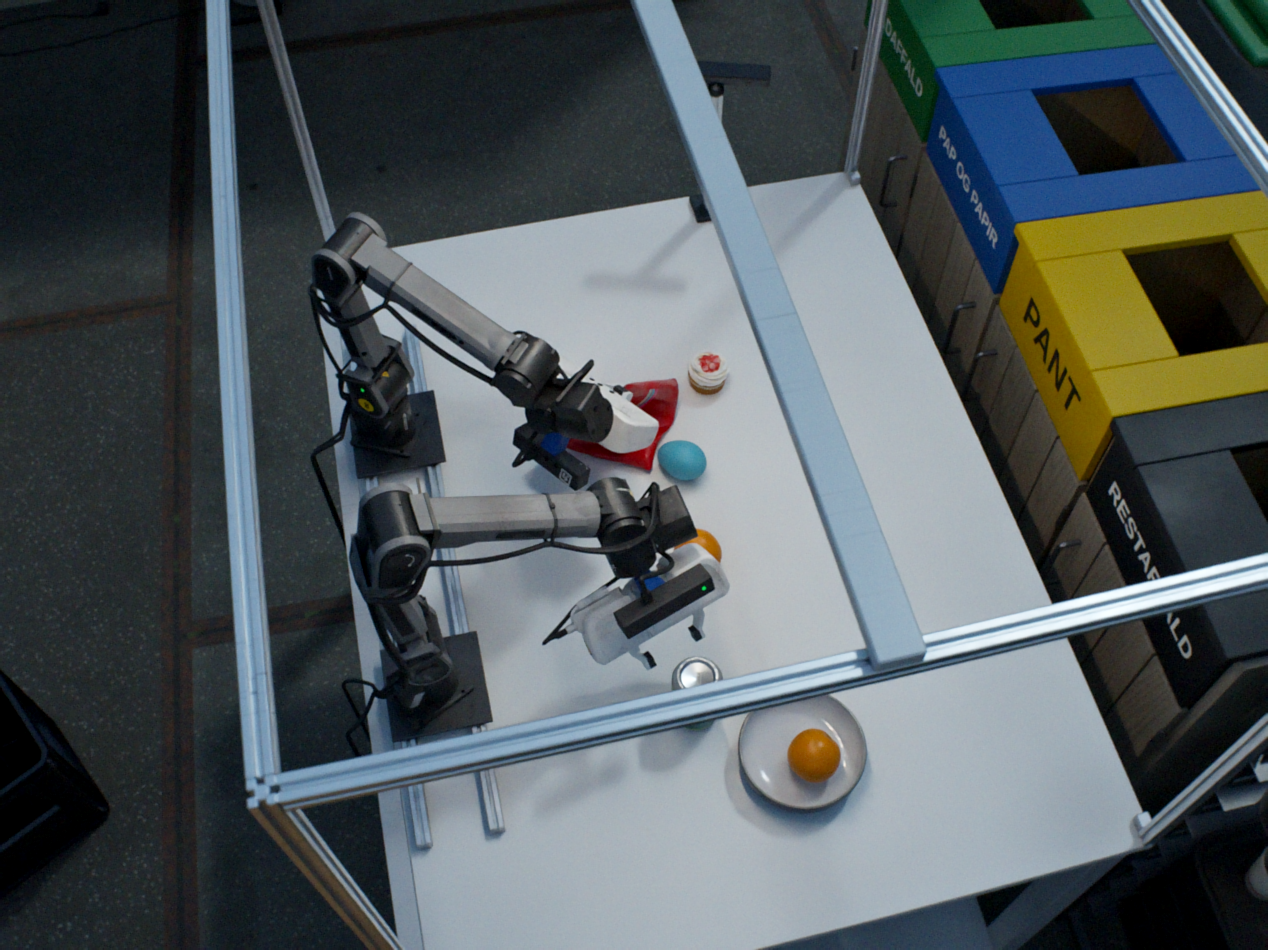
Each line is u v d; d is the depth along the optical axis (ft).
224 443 3.086
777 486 6.264
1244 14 7.756
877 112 8.395
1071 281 6.262
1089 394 6.074
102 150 11.796
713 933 5.073
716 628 5.837
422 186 11.472
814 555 6.049
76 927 7.820
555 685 5.681
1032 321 6.579
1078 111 7.647
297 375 10.275
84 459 9.822
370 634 5.830
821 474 2.971
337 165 11.636
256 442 9.908
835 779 5.407
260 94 12.210
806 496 6.232
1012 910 6.633
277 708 8.672
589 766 5.471
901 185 8.190
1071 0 8.507
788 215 7.287
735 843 5.281
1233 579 2.871
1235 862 6.221
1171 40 3.962
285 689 8.751
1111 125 7.806
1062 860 5.225
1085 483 6.358
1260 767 5.294
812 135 11.840
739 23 12.778
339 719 8.630
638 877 5.202
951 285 7.628
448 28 12.748
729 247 3.370
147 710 8.655
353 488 6.272
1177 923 6.813
